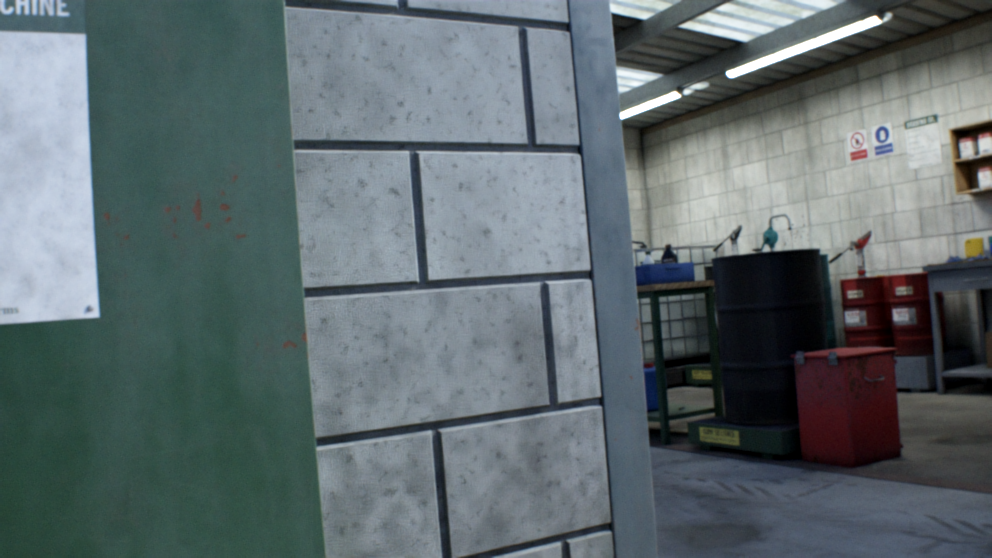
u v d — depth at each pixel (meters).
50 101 0.726
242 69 0.808
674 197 9.204
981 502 3.050
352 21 1.375
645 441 1.596
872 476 3.667
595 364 1.555
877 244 7.006
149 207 0.761
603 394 1.558
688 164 8.978
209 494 0.770
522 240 1.499
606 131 1.598
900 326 6.305
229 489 0.779
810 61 7.260
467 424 1.434
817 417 4.057
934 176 6.496
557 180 1.541
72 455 0.718
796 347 4.382
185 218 0.776
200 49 0.791
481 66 1.482
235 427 0.785
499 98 1.495
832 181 7.369
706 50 6.993
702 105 8.734
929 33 6.437
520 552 1.463
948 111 6.348
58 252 0.722
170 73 0.776
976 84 6.126
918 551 2.589
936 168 6.475
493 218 1.475
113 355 0.739
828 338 7.056
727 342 4.578
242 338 0.794
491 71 1.491
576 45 1.579
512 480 1.461
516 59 1.516
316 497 0.817
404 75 1.413
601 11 1.611
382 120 1.390
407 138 1.409
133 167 0.757
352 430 1.334
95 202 0.740
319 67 1.345
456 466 1.413
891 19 6.242
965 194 6.185
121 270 0.747
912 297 6.224
